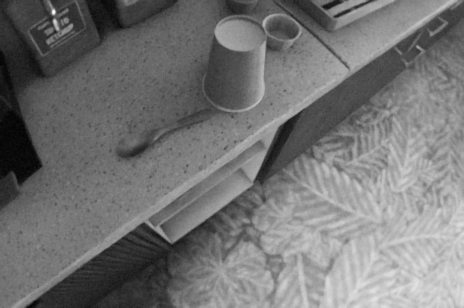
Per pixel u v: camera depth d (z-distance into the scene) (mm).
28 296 324
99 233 366
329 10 486
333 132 1473
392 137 1496
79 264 365
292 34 482
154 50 466
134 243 684
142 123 422
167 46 471
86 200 378
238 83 385
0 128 373
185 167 405
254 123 434
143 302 1145
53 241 355
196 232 1266
